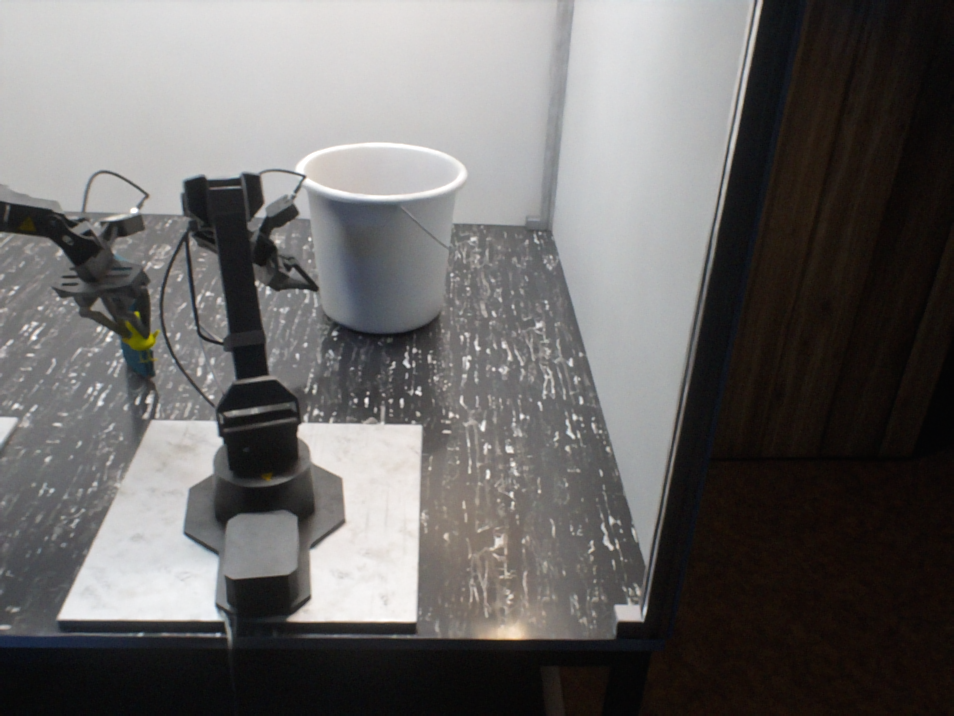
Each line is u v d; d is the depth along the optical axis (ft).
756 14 2.429
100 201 6.922
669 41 3.701
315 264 6.345
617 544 4.006
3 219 3.782
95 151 6.731
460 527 4.054
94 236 4.029
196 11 6.277
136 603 3.525
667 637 3.541
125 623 3.458
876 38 7.396
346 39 6.403
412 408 4.853
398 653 3.579
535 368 5.271
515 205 7.054
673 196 3.588
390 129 6.728
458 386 5.064
